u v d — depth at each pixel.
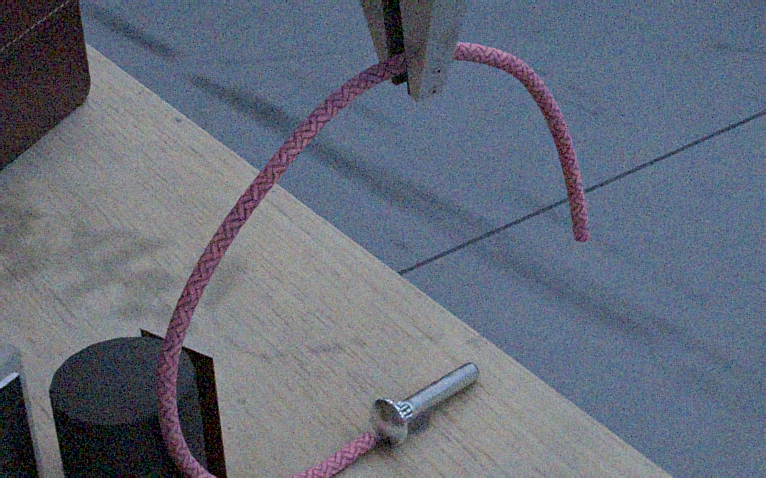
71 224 0.610
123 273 0.581
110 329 0.552
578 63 2.664
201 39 2.807
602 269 2.160
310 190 2.366
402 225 2.275
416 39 0.425
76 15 0.673
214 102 2.610
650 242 2.209
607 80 2.610
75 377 0.445
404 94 2.602
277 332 0.546
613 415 1.905
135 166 0.644
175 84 2.670
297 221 0.604
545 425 0.499
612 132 2.467
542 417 0.502
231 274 0.577
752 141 2.425
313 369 0.528
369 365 0.528
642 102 2.542
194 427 0.445
